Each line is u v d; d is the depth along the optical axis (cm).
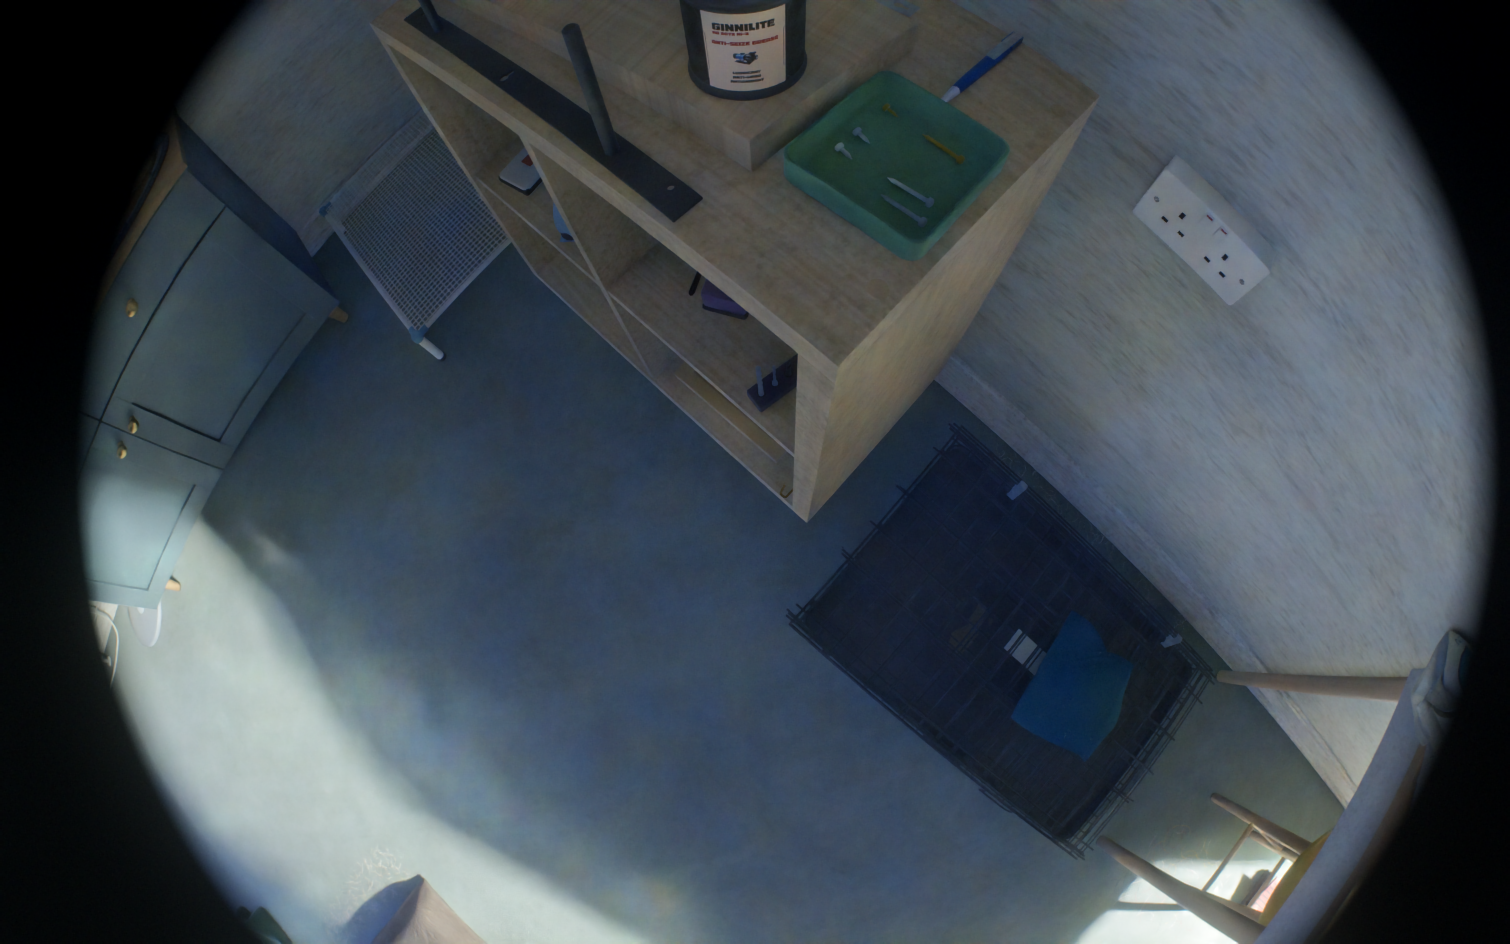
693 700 118.0
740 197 44.4
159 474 93.2
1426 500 45.9
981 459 121.8
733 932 107.1
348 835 108.3
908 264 43.3
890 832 112.1
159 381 82.4
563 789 113.6
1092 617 109.8
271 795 108.8
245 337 101.9
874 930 107.1
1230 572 97.9
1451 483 40.6
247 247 87.9
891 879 109.8
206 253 78.2
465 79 48.3
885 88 45.7
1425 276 31.9
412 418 129.8
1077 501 124.0
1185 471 89.8
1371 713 79.0
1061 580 114.7
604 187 45.9
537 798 113.0
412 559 123.2
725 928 107.3
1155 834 109.6
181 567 121.2
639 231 78.7
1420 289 33.3
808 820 112.9
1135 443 96.3
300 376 132.6
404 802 111.4
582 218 67.3
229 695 114.2
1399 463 48.0
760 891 109.4
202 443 103.4
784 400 79.6
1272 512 76.8
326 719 114.7
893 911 108.1
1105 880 107.7
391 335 134.3
